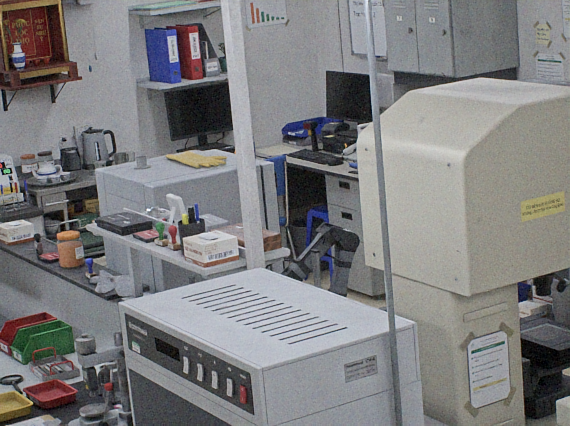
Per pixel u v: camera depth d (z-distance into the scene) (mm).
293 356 3078
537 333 3835
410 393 3254
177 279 4992
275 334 3239
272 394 3052
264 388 3040
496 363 3501
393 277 3602
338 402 3149
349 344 3141
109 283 4959
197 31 8394
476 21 7316
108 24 8413
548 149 3392
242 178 3966
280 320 3340
